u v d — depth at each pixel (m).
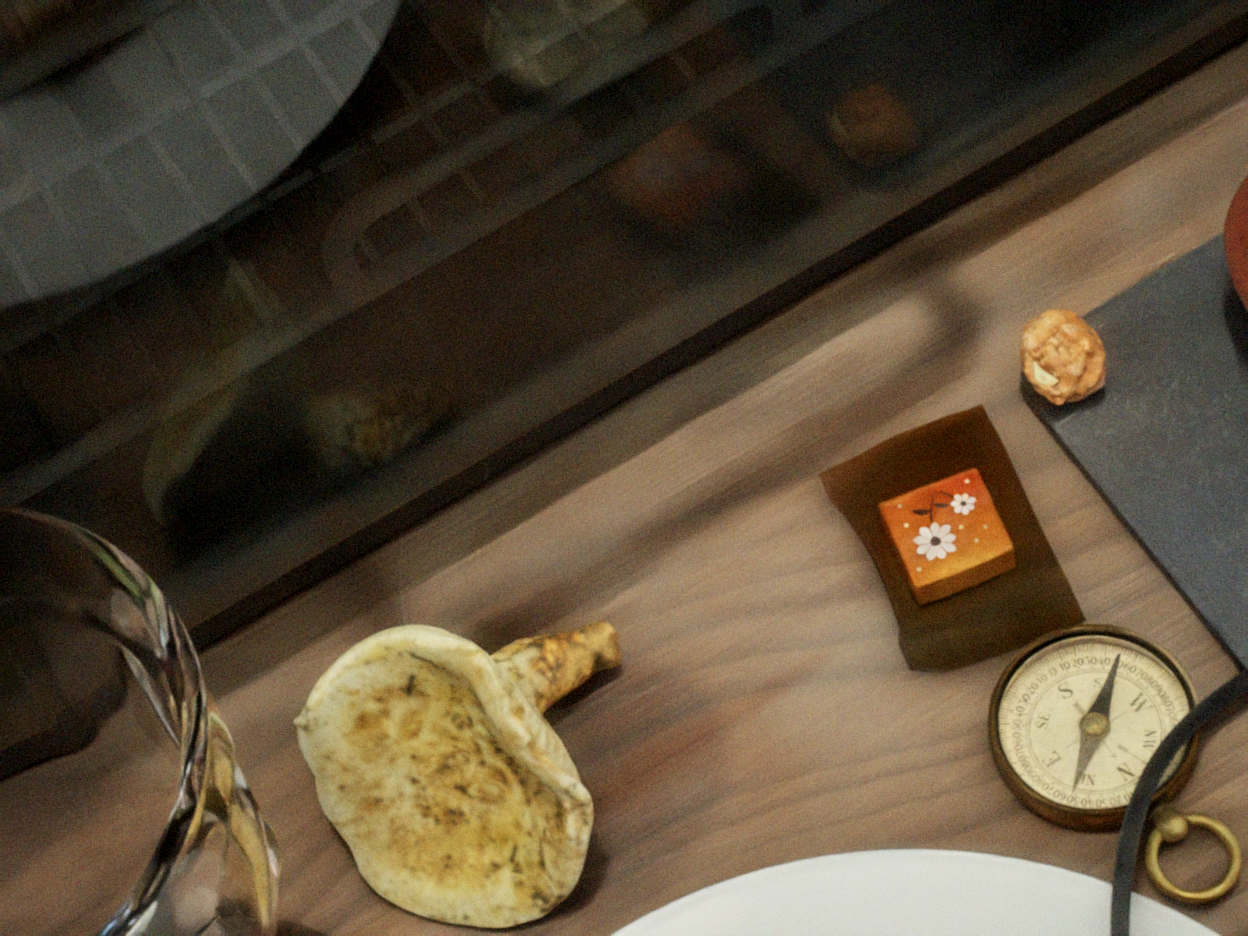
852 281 0.636
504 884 0.571
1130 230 0.630
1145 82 0.640
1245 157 0.635
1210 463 0.594
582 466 0.624
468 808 0.571
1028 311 0.625
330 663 0.611
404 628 0.553
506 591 0.612
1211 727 0.571
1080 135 0.645
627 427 0.627
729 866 0.573
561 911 0.574
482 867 0.572
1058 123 0.634
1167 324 0.612
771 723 0.587
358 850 0.578
